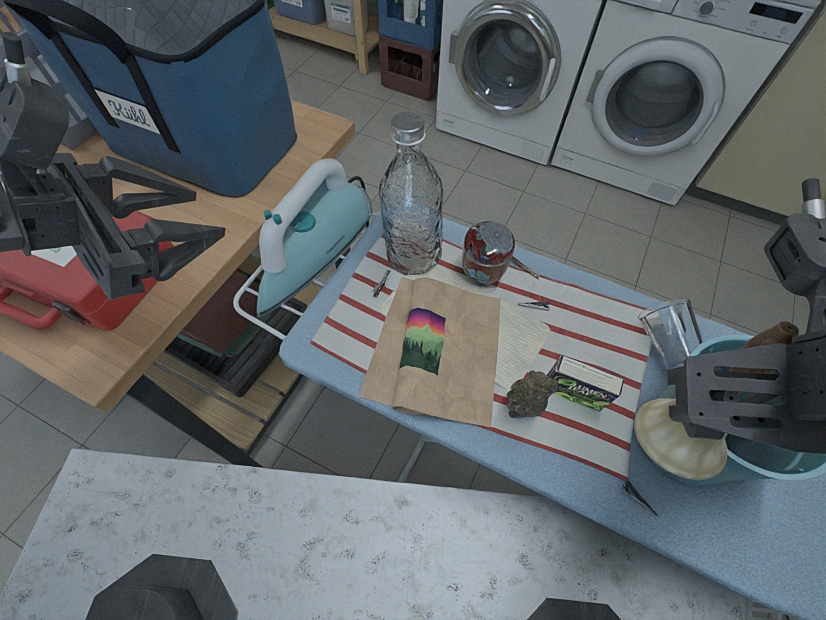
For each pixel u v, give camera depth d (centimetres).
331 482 71.2
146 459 72.4
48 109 27.8
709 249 193.2
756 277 186.1
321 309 70.9
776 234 27.9
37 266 65.3
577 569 65.7
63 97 85.9
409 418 62.3
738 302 179.6
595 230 197.4
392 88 244.5
